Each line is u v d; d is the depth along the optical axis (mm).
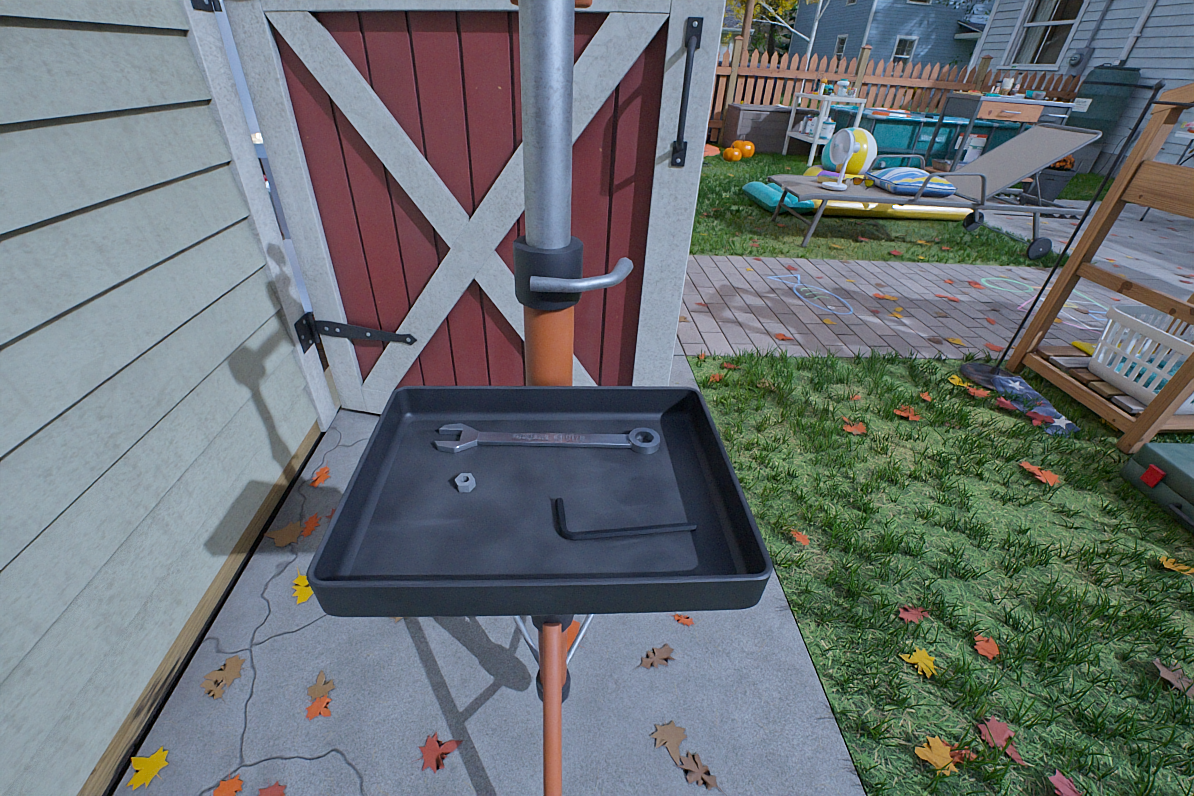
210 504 952
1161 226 4191
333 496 1231
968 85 6645
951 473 1384
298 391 1293
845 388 1739
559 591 266
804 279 2619
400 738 795
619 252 1066
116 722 729
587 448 400
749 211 3833
